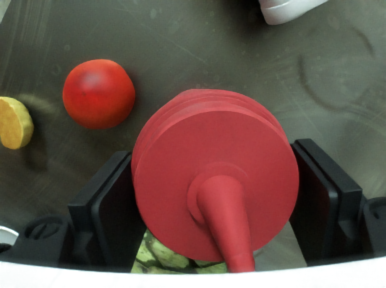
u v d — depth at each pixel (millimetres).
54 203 255
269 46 226
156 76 231
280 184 70
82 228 62
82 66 190
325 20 221
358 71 230
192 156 68
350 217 55
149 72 230
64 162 246
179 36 224
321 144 244
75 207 60
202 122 67
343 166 248
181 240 73
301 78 231
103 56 227
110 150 244
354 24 221
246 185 66
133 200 89
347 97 235
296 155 82
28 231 56
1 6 1068
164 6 219
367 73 230
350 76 231
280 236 263
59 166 247
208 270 175
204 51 227
